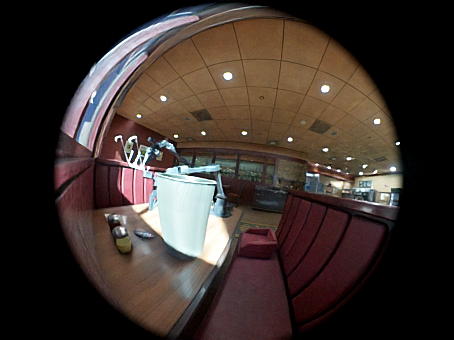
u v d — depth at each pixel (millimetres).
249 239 736
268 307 134
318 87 631
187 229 212
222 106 2033
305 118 1570
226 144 4596
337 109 745
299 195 628
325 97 717
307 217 448
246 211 3293
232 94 1554
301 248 348
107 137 1390
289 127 2236
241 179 4352
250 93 1434
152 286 80
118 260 82
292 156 3718
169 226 199
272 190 3363
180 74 935
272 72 787
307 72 500
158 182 197
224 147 4615
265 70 790
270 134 3036
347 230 121
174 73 876
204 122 2963
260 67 757
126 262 97
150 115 2201
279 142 3443
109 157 1670
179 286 117
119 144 1996
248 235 808
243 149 4360
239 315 111
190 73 955
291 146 3437
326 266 125
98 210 176
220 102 1875
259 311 121
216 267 229
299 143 2931
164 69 715
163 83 1054
